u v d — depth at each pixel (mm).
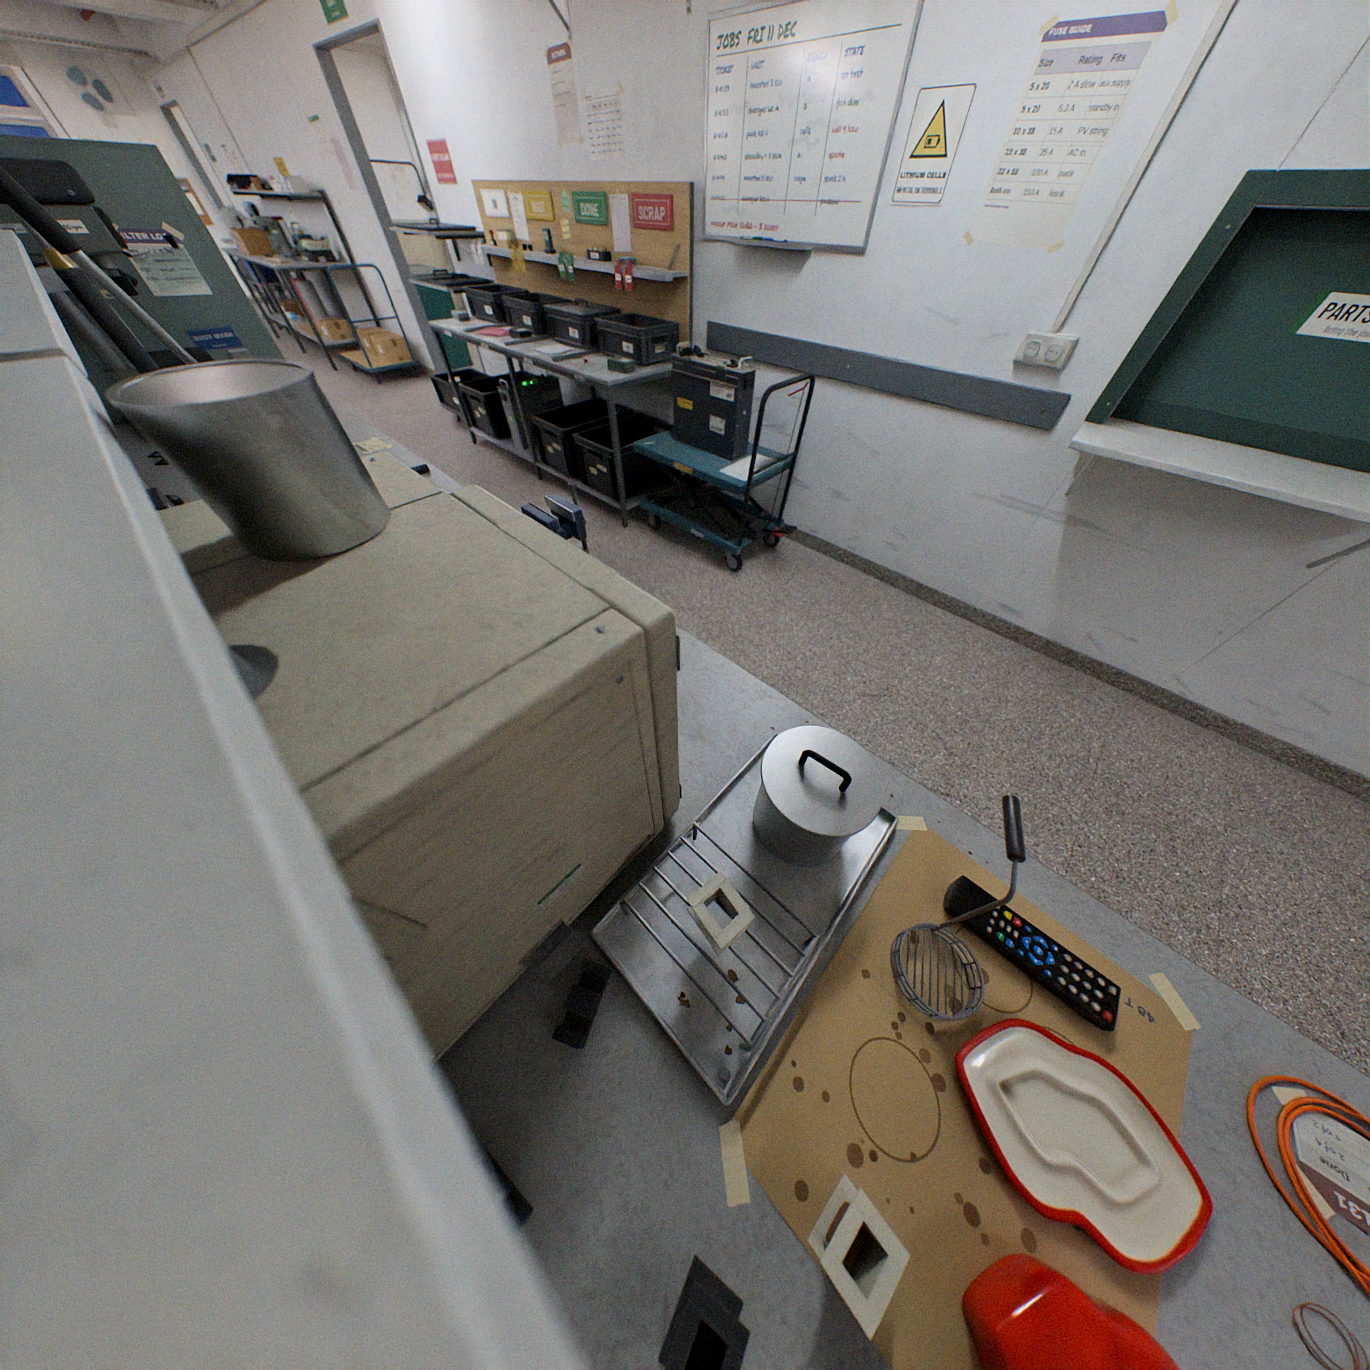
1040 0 1149
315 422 274
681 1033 406
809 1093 383
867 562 2421
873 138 1493
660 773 427
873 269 1698
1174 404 1439
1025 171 1318
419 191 5237
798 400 2191
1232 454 1344
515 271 2972
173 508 350
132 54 4981
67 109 5634
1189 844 1450
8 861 75
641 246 2241
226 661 128
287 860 78
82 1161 52
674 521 2507
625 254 2329
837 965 448
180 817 81
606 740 303
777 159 1703
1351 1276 324
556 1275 316
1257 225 1170
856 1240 329
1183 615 1642
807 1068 394
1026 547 1869
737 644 2052
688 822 548
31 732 93
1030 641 2060
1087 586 1797
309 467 276
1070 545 1760
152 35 4934
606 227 2316
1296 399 1279
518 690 231
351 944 77
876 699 1844
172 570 147
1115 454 1351
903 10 1302
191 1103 56
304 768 197
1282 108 1018
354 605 274
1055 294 1415
